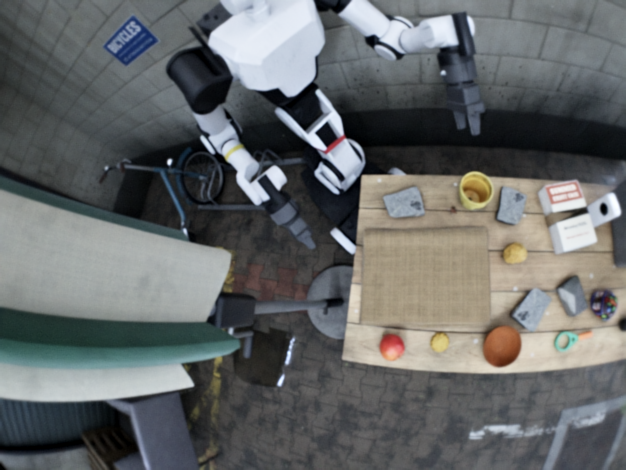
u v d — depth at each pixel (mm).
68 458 986
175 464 1001
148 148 2111
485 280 609
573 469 538
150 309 249
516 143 1334
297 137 1789
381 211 784
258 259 1816
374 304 701
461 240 657
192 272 316
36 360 98
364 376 1331
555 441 720
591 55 534
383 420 1197
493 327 565
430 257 686
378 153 1740
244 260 1857
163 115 1572
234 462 1358
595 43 471
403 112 1351
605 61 509
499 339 541
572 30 495
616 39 376
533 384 943
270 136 1801
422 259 693
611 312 370
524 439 828
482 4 594
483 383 1073
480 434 959
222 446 1433
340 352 1426
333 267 1552
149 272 251
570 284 481
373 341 674
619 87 565
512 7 551
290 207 733
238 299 524
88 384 178
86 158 1844
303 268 1677
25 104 1068
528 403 913
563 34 535
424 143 1606
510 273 589
